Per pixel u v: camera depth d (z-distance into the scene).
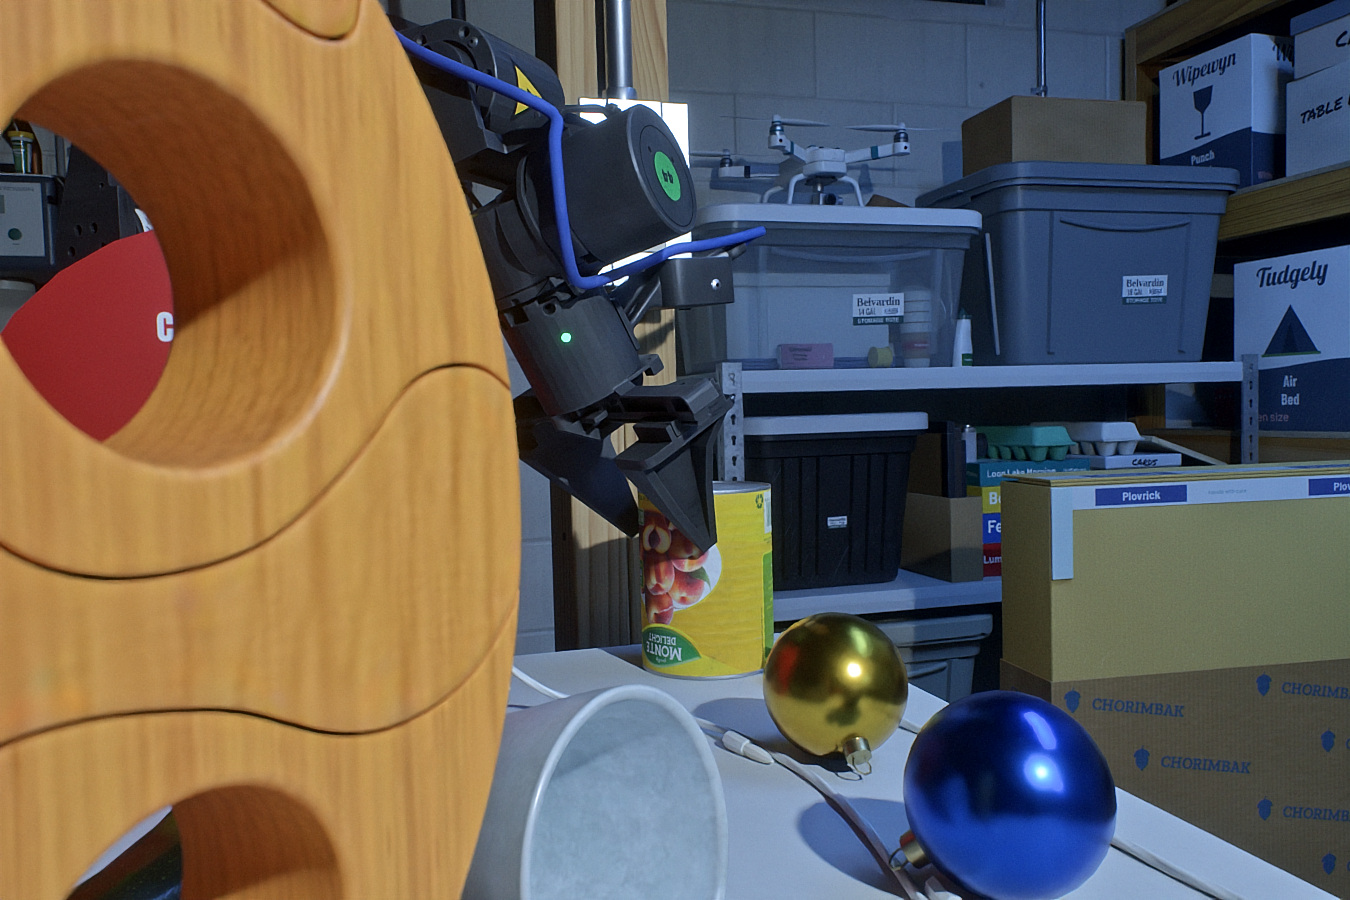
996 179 2.114
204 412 0.135
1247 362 2.241
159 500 0.109
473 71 0.473
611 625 0.705
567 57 0.684
